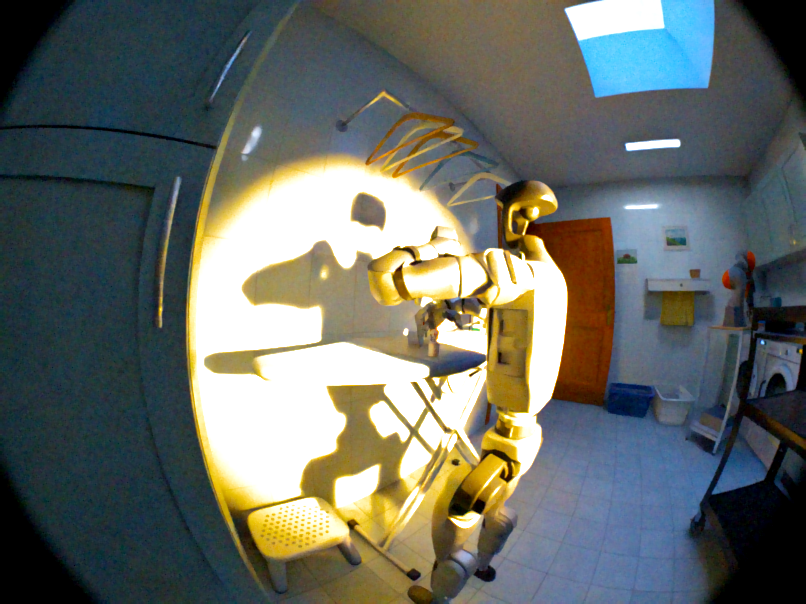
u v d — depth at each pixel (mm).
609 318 2013
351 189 995
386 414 1130
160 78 162
